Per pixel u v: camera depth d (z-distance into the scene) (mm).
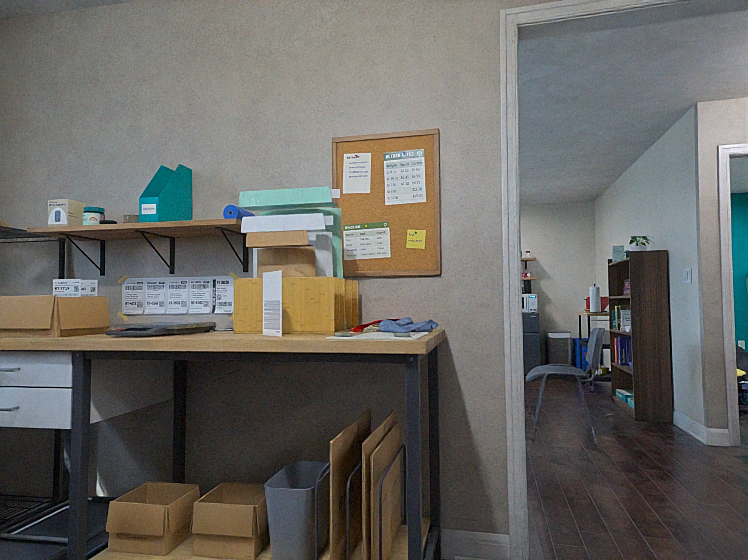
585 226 7108
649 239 4473
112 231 2100
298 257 1759
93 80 2420
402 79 2088
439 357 2013
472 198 2007
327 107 2157
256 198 1807
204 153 2279
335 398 2102
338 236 1877
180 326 1738
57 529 1956
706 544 2108
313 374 2127
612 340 5018
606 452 3350
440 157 2041
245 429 2186
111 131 2389
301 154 2175
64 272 2391
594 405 4860
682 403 4009
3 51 2538
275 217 1768
